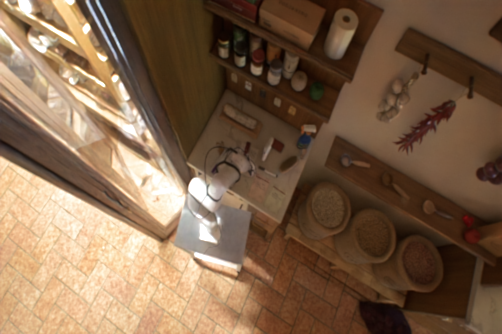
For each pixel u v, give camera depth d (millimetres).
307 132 1570
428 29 906
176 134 1419
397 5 903
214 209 1208
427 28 905
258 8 1045
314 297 2315
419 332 2231
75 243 2442
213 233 1543
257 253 2423
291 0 1027
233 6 1077
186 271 2376
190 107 1445
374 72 1156
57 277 2356
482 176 1137
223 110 1760
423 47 938
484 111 1013
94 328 2236
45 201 2555
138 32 841
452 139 1195
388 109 1133
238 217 1654
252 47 1307
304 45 1034
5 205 2542
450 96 1046
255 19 1073
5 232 2467
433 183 1489
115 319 2258
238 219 1651
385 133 1400
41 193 2579
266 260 2406
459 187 1400
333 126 1593
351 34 935
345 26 921
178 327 2243
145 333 2228
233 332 2233
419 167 1453
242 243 1609
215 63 1520
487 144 1113
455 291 1647
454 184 1404
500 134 1045
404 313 2174
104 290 2327
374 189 1534
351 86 1286
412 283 1715
